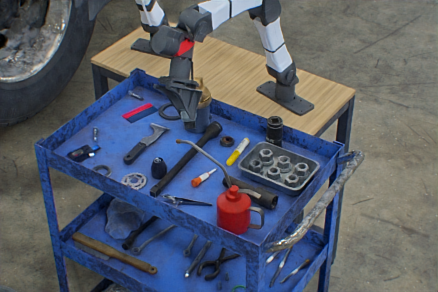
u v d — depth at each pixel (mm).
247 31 4441
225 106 2348
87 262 2357
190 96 2113
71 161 2130
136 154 2217
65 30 3626
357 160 2069
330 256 2423
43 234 3169
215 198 2095
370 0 4732
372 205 3305
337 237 2973
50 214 2324
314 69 4131
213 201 2086
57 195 3353
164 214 2021
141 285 2256
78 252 2356
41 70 3576
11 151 3589
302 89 2584
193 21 2075
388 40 4364
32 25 3649
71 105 3874
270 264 2382
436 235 3166
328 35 4407
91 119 2360
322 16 4577
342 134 2663
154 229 2501
